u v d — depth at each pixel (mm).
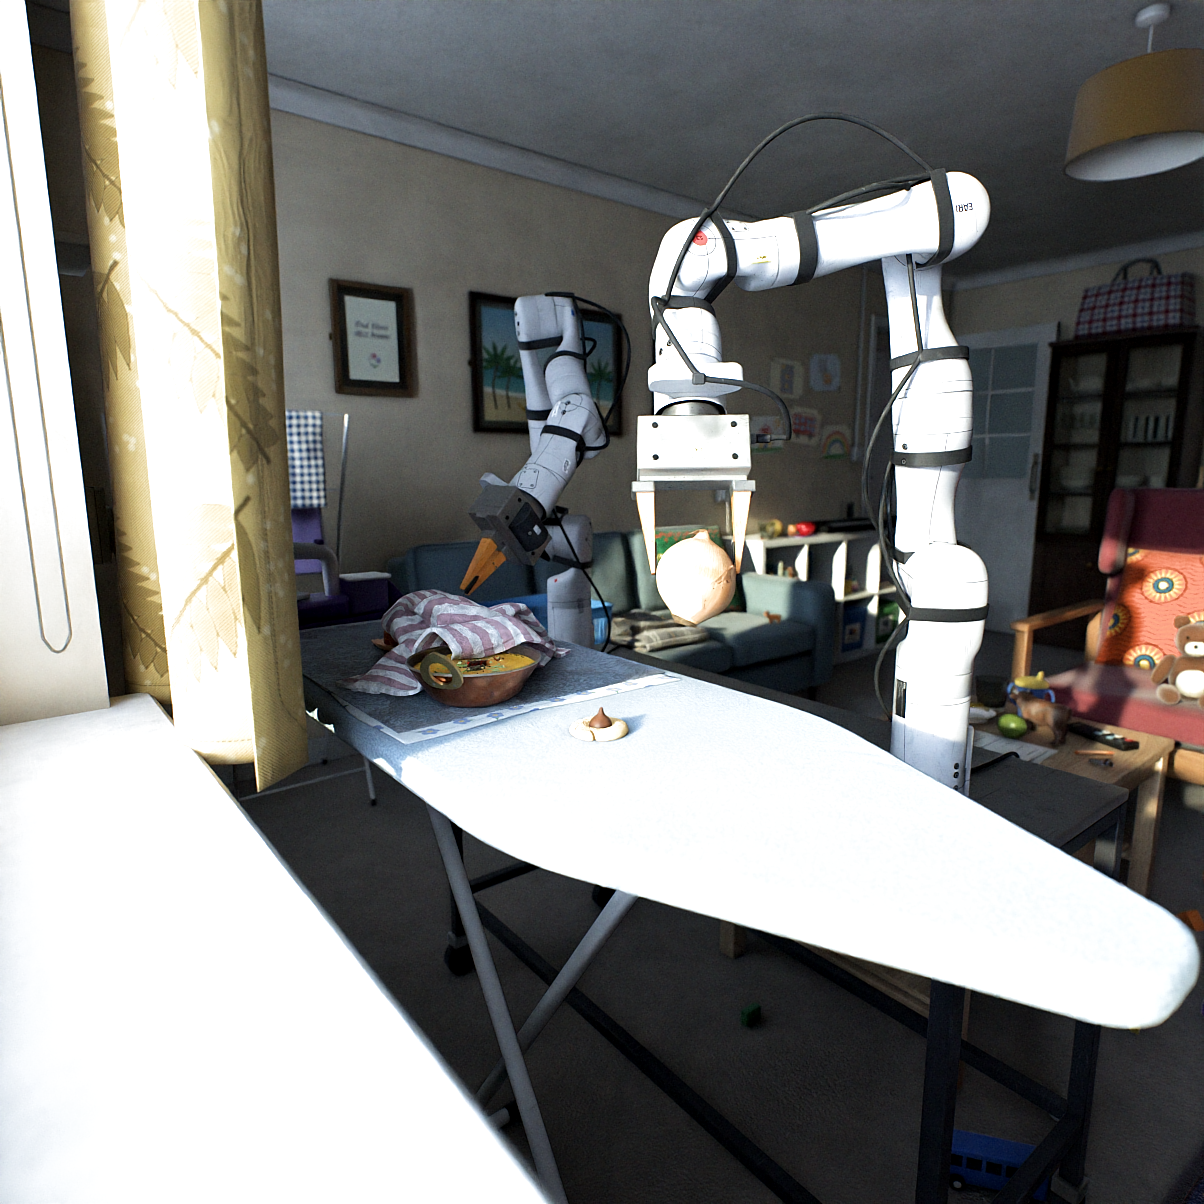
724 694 838
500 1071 1052
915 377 914
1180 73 2087
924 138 3067
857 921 428
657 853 493
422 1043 305
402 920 1952
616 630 3082
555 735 712
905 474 963
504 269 3242
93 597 713
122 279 719
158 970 348
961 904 434
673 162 3296
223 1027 312
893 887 452
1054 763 1799
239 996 331
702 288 815
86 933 376
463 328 3161
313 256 2764
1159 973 377
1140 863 1998
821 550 4500
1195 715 2164
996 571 5248
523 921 1945
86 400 2404
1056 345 4602
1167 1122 1341
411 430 3079
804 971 1747
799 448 4611
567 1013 1616
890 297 942
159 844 465
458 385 3181
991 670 4310
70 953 361
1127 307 4331
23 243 649
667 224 3757
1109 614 2815
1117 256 4631
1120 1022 375
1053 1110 1136
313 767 2955
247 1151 256
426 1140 259
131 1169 249
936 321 930
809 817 543
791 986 1697
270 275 565
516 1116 1344
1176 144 2352
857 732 1256
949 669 948
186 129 553
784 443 4519
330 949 362
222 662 610
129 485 748
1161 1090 1410
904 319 935
